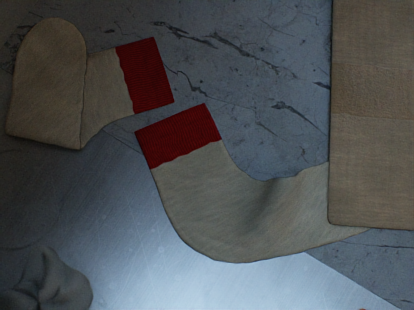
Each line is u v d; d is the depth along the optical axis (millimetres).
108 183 545
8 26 584
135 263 527
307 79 572
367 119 559
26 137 544
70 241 531
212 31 583
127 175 547
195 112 559
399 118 559
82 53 571
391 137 554
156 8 589
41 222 535
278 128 559
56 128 543
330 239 531
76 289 507
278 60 577
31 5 590
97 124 554
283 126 560
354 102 563
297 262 530
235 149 553
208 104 564
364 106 562
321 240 530
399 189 542
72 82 562
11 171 546
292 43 582
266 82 571
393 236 535
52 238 531
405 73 572
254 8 591
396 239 534
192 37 581
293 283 525
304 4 593
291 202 526
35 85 561
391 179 544
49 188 543
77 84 562
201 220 535
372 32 582
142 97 561
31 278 511
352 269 526
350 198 539
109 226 535
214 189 541
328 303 521
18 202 539
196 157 548
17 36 579
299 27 586
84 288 512
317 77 573
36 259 516
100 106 559
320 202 539
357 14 586
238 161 550
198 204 538
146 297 519
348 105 562
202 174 544
